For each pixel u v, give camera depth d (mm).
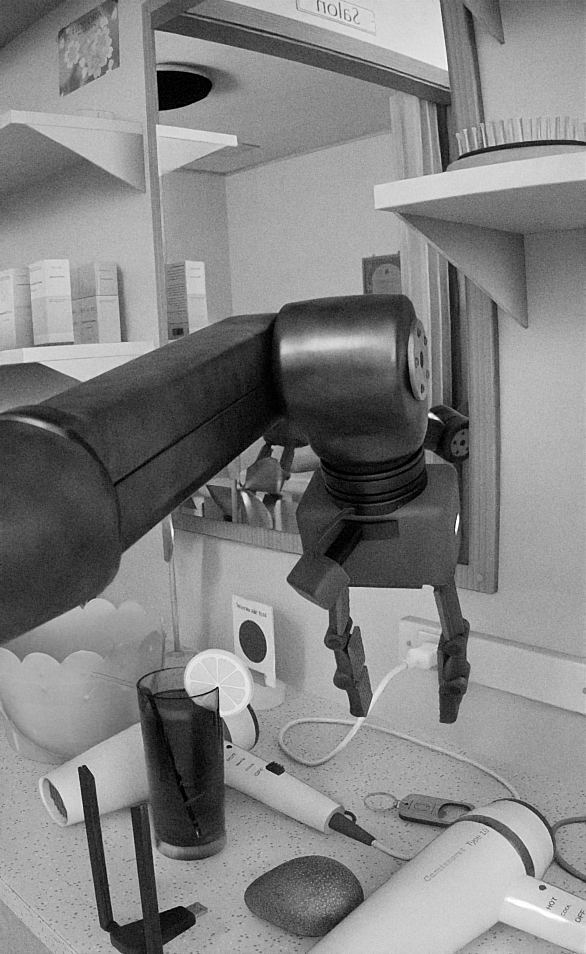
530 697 715
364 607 886
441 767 773
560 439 670
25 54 1233
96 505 280
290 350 451
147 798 733
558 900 485
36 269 1027
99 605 964
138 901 598
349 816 702
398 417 450
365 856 639
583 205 501
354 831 650
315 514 513
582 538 670
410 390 449
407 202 521
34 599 268
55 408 304
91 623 969
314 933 524
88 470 280
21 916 613
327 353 442
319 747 837
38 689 804
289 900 526
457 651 558
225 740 760
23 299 1081
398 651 834
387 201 534
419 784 746
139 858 498
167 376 361
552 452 678
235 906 587
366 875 613
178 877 628
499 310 691
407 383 445
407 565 510
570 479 669
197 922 570
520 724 750
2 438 276
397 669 753
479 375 708
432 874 499
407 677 854
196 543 1100
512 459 711
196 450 384
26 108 1256
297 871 536
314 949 464
